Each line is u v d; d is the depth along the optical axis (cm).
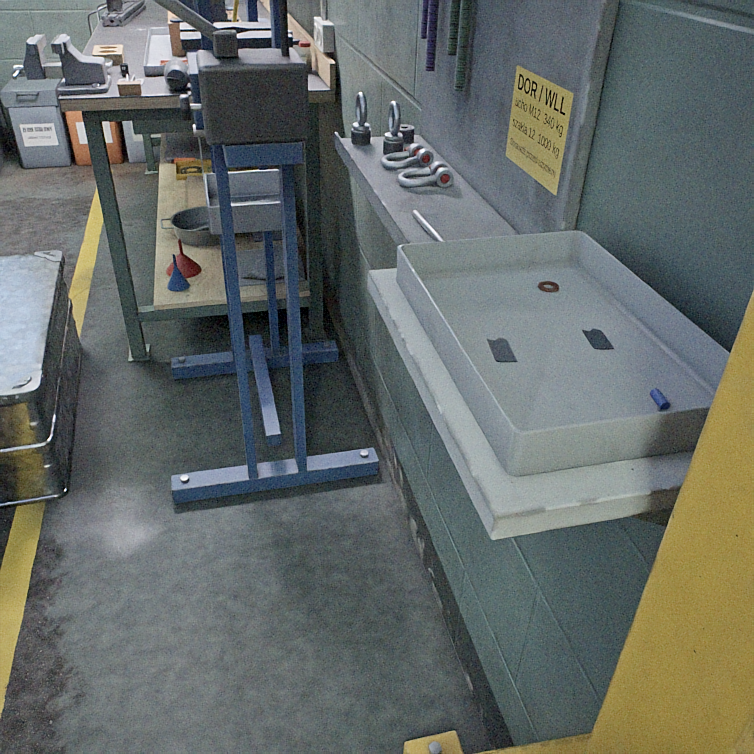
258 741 132.4
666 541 40.2
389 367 179.3
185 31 153.5
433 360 59.1
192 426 209.7
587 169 75.8
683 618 39.5
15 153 419.7
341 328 244.9
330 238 245.9
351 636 151.5
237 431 208.2
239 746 131.6
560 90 75.9
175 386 226.4
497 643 122.3
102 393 222.4
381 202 95.5
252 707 137.9
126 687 140.8
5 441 170.4
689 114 59.1
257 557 169.0
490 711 130.5
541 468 47.2
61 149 395.7
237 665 145.3
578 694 92.9
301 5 249.4
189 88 198.0
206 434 206.7
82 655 146.5
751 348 32.0
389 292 69.0
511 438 45.8
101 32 271.4
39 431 171.8
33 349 178.7
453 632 149.0
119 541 172.2
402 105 141.3
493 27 90.9
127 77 200.2
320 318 246.7
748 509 33.4
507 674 119.1
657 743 43.6
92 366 234.9
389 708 138.3
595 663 87.2
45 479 179.7
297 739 132.9
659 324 61.3
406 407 166.7
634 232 68.7
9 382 166.7
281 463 189.5
